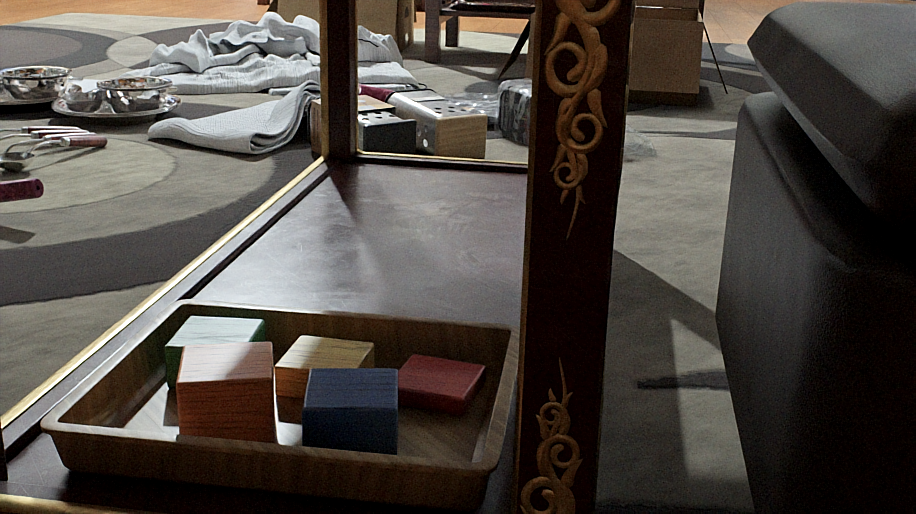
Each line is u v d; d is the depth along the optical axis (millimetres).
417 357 833
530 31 2626
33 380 1064
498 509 667
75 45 3369
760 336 649
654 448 967
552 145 513
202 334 813
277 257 1119
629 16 488
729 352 794
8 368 1089
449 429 753
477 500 654
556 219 524
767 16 844
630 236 1586
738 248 787
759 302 664
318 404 683
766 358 620
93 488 677
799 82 614
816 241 511
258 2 4843
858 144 462
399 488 655
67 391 789
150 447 668
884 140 448
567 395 554
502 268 1106
